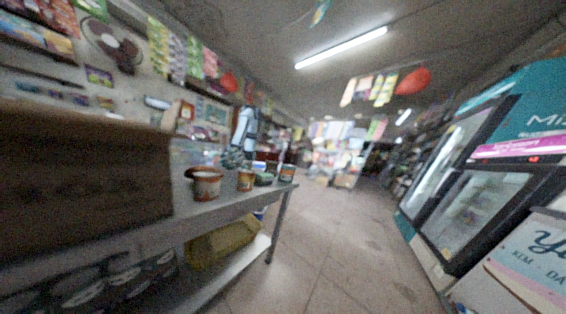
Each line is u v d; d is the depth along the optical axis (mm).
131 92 1527
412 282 700
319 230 1066
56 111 56
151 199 163
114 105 1467
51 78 1120
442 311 573
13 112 53
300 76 2109
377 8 1046
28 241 107
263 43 1560
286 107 3523
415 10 1023
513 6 917
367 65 1664
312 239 938
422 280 723
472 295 485
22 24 940
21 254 107
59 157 104
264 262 688
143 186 152
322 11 756
